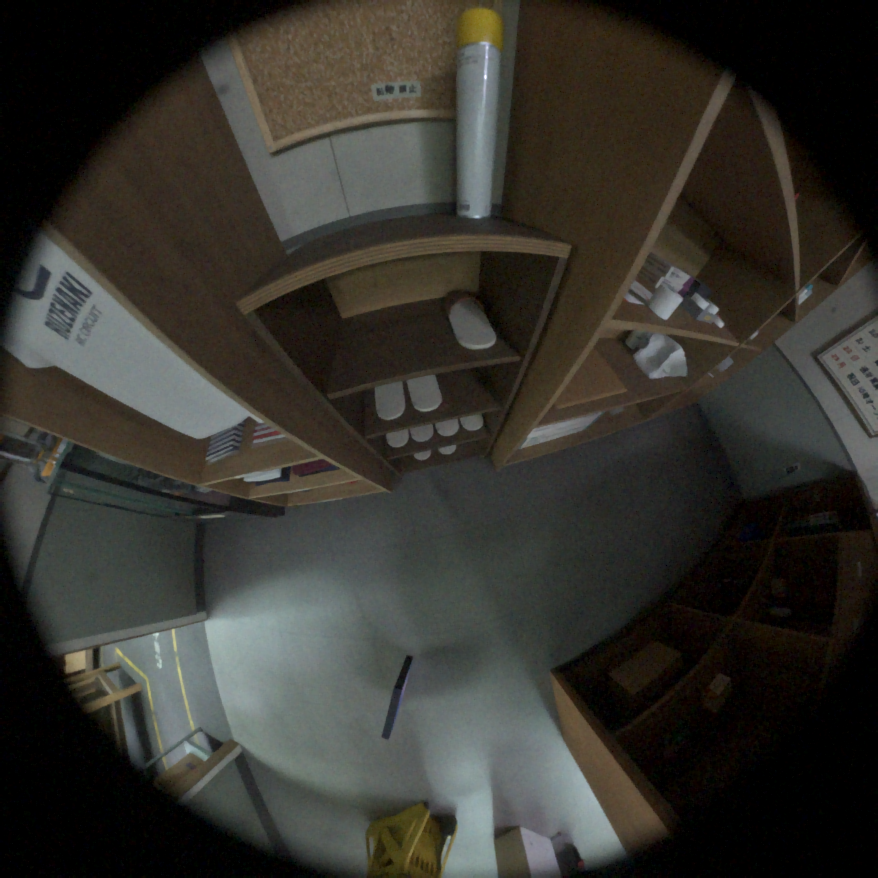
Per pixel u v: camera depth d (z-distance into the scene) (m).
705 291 0.318
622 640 0.466
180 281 0.072
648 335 0.653
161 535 0.414
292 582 0.683
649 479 0.881
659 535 0.728
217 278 0.121
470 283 0.469
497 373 0.535
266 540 0.766
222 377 0.155
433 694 0.464
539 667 0.509
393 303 0.476
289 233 0.230
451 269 0.422
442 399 0.572
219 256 0.112
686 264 0.345
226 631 0.459
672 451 0.951
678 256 0.326
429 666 0.539
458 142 0.120
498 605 0.673
